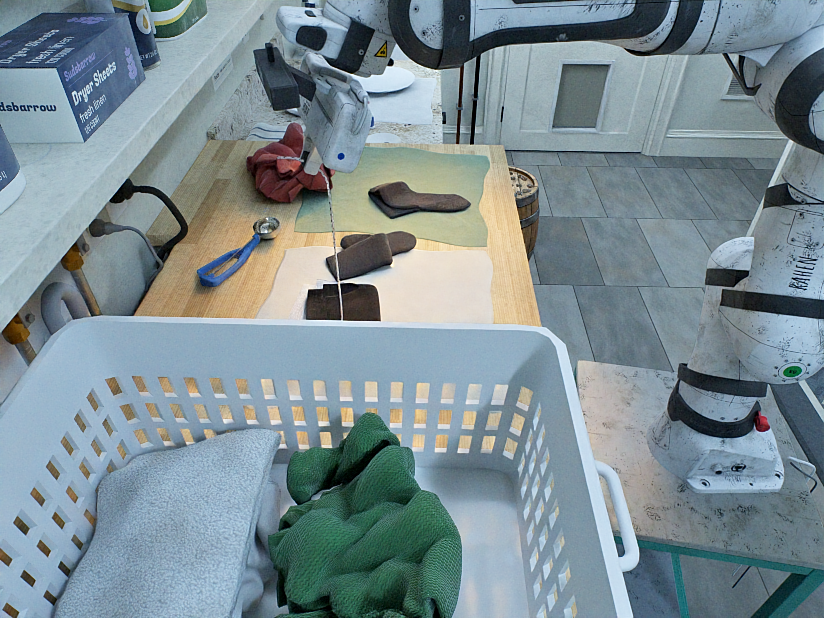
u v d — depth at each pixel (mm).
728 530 927
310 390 720
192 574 568
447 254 1195
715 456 953
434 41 544
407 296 1092
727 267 848
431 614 486
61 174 526
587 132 3676
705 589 1671
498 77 3461
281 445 788
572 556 530
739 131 3649
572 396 584
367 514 588
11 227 460
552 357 647
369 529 582
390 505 595
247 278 1130
